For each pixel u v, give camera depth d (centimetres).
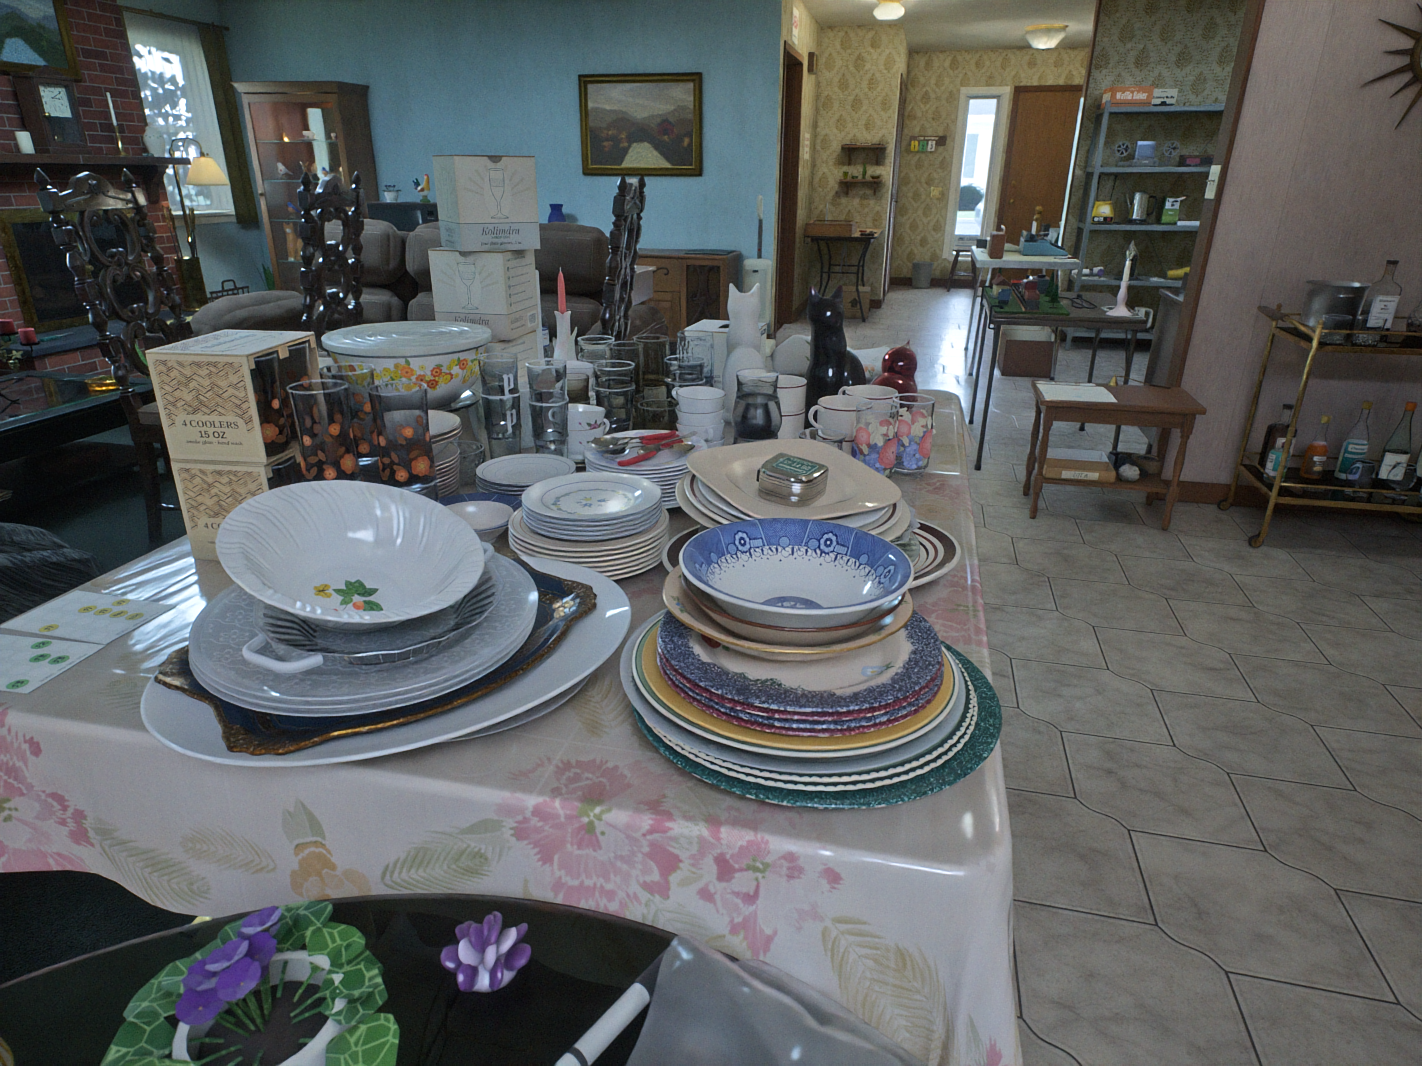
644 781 78.6
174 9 653.4
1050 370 584.0
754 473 121.9
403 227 672.8
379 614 80.5
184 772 84.7
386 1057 52.8
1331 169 315.2
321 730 78.4
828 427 154.7
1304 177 317.9
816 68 755.1
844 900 71.3
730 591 88.1
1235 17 611.8
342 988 56.9
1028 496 373.0
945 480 155.5
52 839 93.8
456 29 657.6
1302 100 309.9
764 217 655.9
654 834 74.2
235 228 728.2
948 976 71.5
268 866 85.8
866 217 850.0
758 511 107.0
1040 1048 138.7
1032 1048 138.7
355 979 57.4
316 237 333.2
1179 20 619.4
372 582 94.6
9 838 93.7
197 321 414.2
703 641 84.8
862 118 819.6
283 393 128.6
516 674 86.3
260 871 86.3
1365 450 327.7
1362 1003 147.0
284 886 86.1
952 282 1043.1
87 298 290.7
